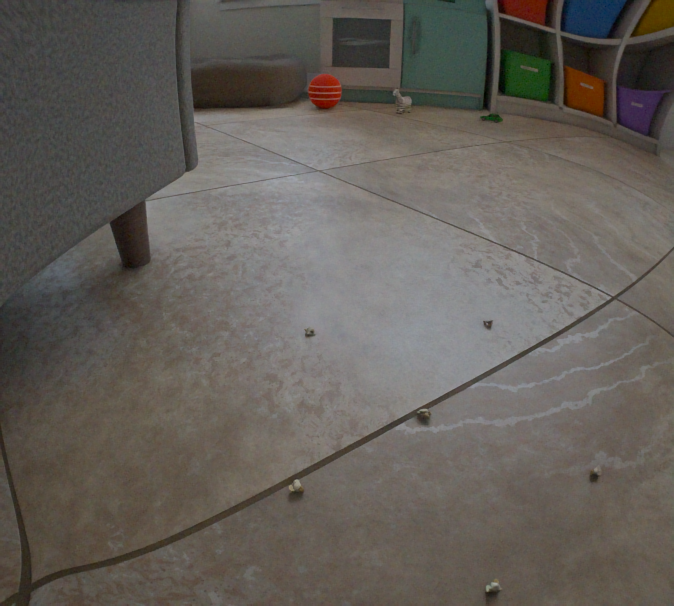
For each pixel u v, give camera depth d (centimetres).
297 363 39.7
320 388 37.0
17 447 30.3
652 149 158.3
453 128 136.5
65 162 32.2
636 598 20.9
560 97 159.7
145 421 33.7
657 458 29.1
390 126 136.6
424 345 42.2
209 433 32.8
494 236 64.6
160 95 44.1
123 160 39.9
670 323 45.7
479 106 174.0
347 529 26.6
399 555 25.1
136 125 41.0
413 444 32.2
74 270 54.5
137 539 25.4
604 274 55.3
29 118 26.1
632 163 122.5
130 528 26.0
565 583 21.8
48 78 26.5
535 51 178.4
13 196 26.9
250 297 49.4
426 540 25.9
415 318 46.1
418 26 161.2
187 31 46.4
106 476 29.3
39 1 24.6
